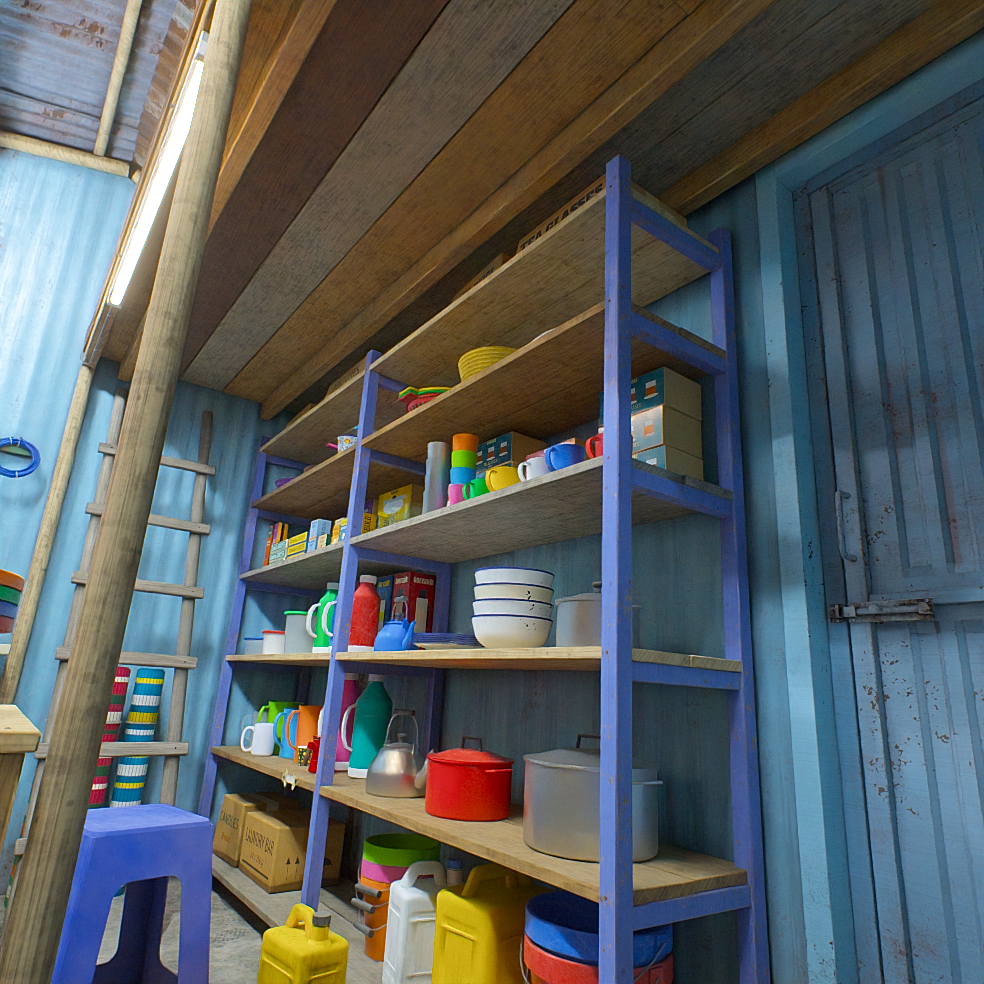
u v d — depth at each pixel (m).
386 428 2.132
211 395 3.222
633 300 1.847
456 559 2.314
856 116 1.469
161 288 0.975
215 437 3.196
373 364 2.332
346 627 2.113
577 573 1.883
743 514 1.471
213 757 2.880
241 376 3.070
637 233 1.582
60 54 2.626
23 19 2.457
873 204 1.502
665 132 1.621
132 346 2.703
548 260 1.698
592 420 1.968
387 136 1.681
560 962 1.202
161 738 2.820
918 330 1.358
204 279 2.335
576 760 1.329
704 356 1.511
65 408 2.849
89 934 1.398
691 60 1.351
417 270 2.156
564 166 1.638
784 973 1.218
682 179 1.752
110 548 0.867
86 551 2.550
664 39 1.390
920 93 1.372
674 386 1.546
